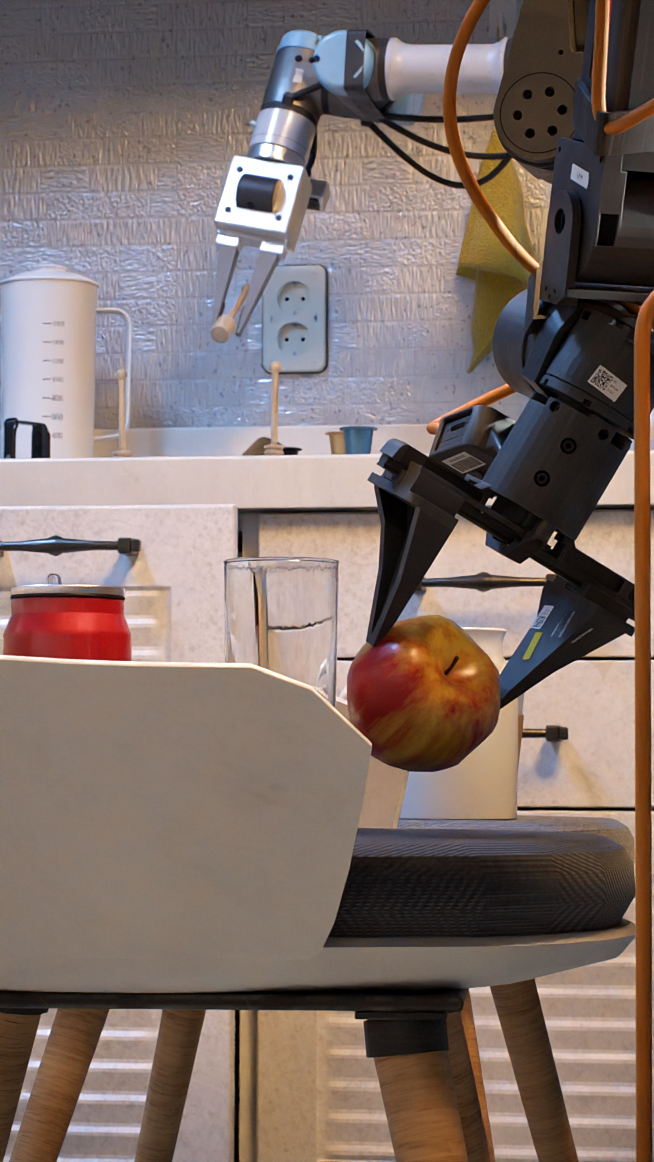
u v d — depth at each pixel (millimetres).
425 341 3423
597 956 1479
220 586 2742
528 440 1513
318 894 1368
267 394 3447
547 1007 2786
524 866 1414
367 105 3062
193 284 3468
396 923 1404
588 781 2790
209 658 2740
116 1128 2729
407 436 3358
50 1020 2745
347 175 3449
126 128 3492
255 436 3384
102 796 1348
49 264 3496
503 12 3430
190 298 3468
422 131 3439
